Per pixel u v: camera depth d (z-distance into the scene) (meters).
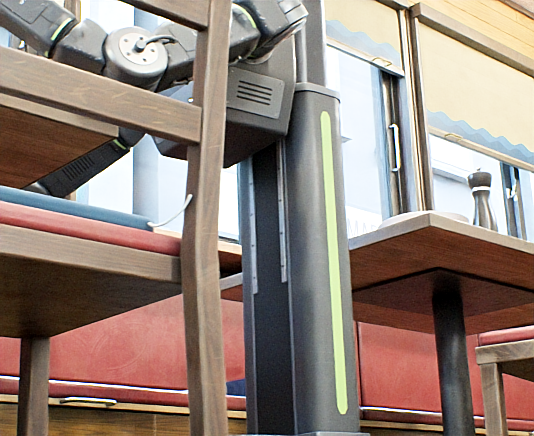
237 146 1.754
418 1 4.161
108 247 1.051
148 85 1.400
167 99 1.095
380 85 3.900
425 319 2.746
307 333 1.625
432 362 3.510
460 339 2.398
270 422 1.667
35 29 1.369
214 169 1.121
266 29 1.537
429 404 3.439
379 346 3.337
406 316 2.699
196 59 1.155
